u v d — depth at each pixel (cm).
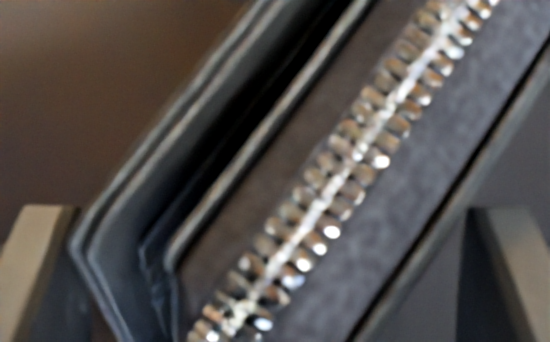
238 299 9.6
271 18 11.3
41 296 10.4
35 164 20.6
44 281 10.7
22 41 21.9
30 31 22.0
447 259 18.8
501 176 19.4
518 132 19.7
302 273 9.4
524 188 19.2
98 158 20.5
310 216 9.5
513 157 19.5
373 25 10.7
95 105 21.0
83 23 21.9
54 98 21.2
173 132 10.8
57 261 11.1
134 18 21.8
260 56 11.9
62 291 11.4
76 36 21.8
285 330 9.4
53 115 21.1
